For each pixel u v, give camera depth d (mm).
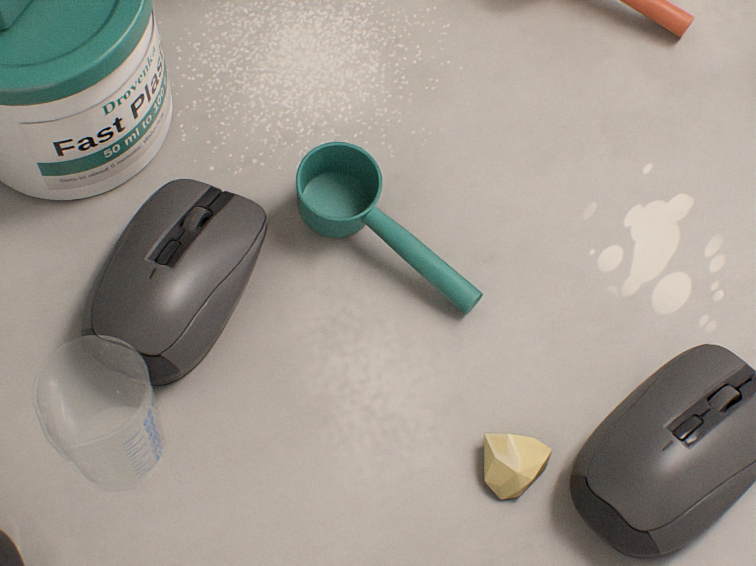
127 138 762
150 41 745
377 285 757
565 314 747
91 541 704
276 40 826
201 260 732
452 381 733
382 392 732
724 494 679
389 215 775
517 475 695
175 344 718
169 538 703
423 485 710
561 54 815
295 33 827
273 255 767
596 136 792
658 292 749
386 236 748
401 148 793
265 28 830
